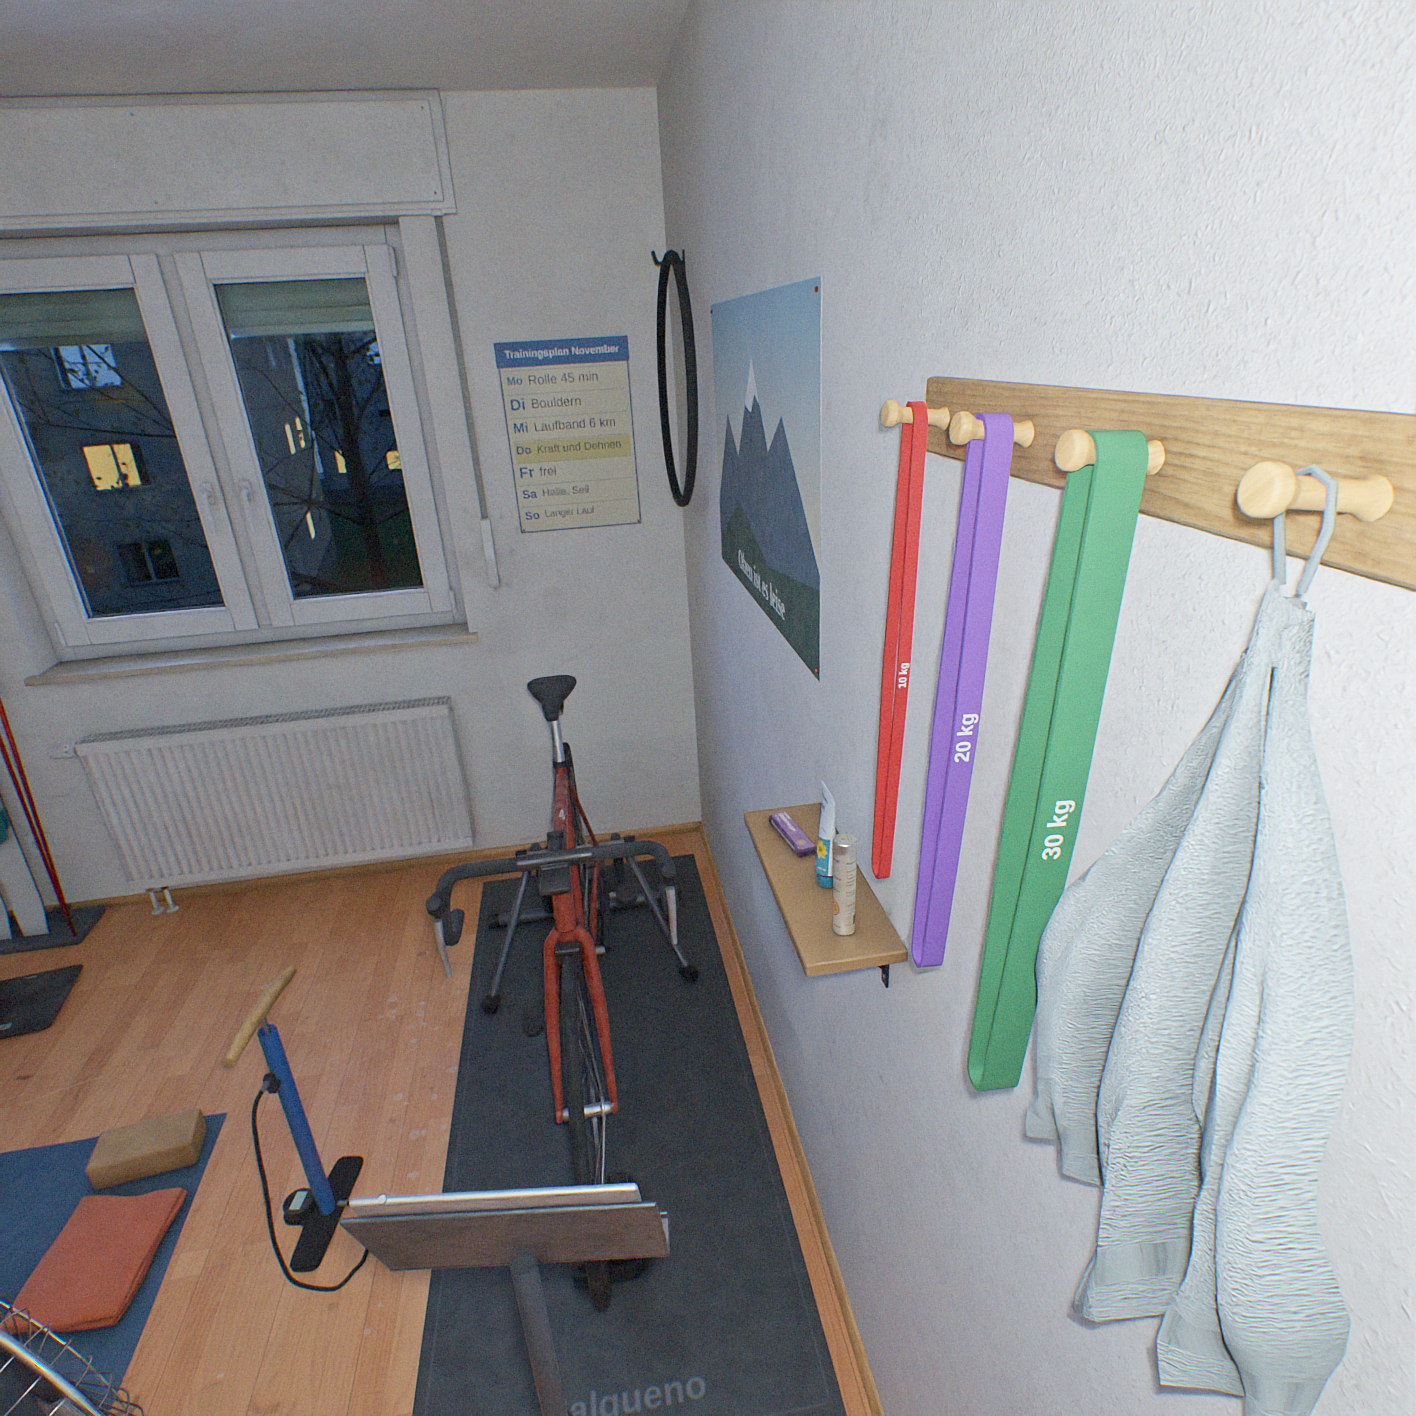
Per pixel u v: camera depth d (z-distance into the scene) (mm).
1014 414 675
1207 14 462
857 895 1228
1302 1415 484
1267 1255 424
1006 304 699
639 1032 2445
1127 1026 496
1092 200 575
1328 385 414
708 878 3132
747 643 2006
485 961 2764
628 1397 1601
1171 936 466
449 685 3045
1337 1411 481
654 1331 1705
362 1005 2615
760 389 1580
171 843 2985
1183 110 487
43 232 2388
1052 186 618
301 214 2400
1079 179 587
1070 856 606
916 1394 1310
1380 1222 439
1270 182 434
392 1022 2542
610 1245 814
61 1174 2114
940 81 768
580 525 2897
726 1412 1570
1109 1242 570
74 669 2836
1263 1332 440
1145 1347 667
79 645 2890
